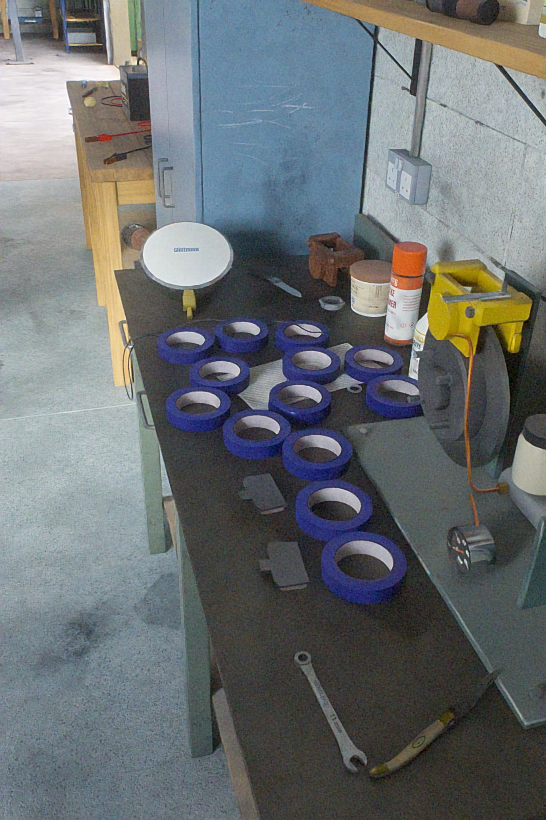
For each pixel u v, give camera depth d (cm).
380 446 128.1
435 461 124.9
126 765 175.4
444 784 79.5
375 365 153.4
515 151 137.0
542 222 132.1
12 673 195.7
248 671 90.8
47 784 171.1
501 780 80.0
